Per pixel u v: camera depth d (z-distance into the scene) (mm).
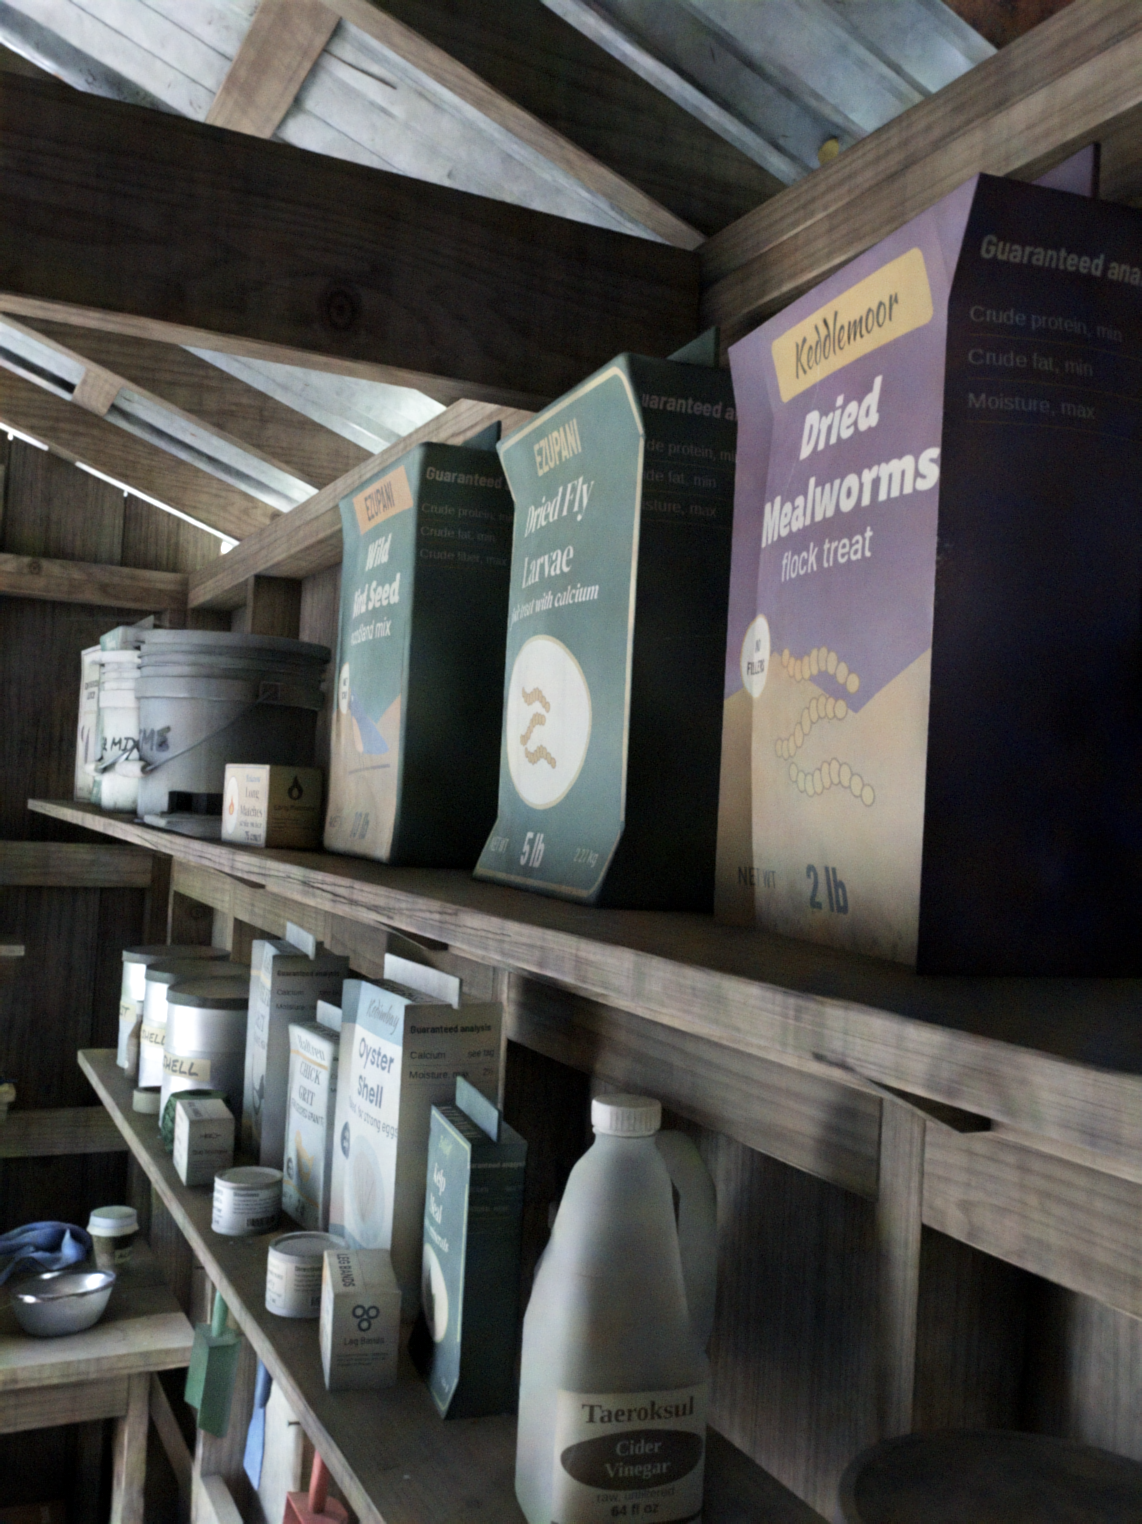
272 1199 1329
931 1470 554
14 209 858
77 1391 2335
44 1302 2326
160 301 897
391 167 1465
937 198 833
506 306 1006
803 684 558
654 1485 791
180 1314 2506
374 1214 1160
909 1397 792
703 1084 1009
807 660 554
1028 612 466
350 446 2186
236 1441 2410
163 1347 2357
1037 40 765
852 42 1044
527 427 819
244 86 1349
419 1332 1054
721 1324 1129
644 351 1057
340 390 2087
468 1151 963
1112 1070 306
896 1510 520
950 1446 576
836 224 924
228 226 917
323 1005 1417
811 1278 1025
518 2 1072
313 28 1222
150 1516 2908
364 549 1105
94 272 879
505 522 987
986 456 469
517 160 1369
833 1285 1002
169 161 900
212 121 1433
